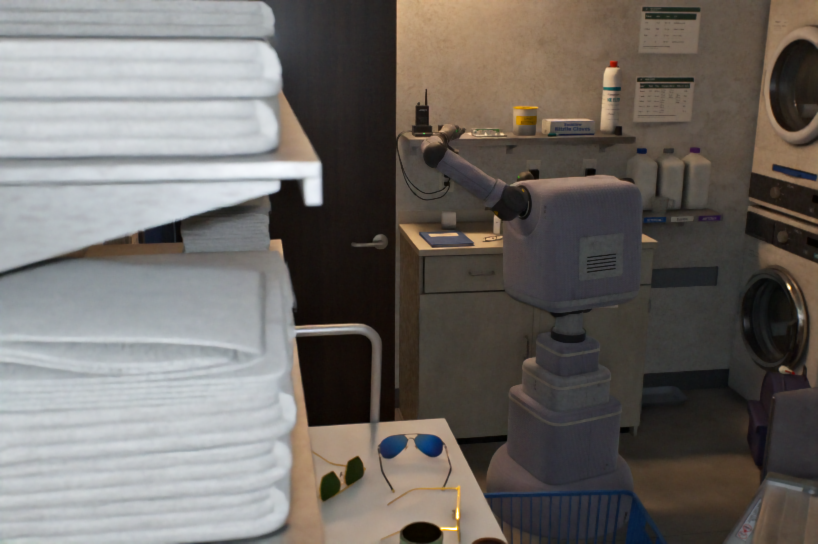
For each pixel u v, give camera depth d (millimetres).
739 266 4466
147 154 673
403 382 4170
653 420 4224
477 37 3941
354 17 3392
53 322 738
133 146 668
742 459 3840
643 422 4201
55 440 719
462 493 1741
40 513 741
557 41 4007
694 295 4466
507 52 3982
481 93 4010
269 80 688
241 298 865
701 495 3535
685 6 4063
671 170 4076
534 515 3225
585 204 3008
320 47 3400
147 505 752
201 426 743
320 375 3754
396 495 1732
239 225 1632
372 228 3622
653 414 4291
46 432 717
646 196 4088
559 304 3041
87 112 662
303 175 658
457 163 3057
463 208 4139
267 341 824
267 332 849
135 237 2484
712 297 4487
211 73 670
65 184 687
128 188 696
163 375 720
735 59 4174
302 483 871
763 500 2030
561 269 3014
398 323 4235
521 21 3956
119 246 1832
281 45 3374
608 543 3195
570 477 3253
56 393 716
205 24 1020
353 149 3524
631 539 2915
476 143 3822
